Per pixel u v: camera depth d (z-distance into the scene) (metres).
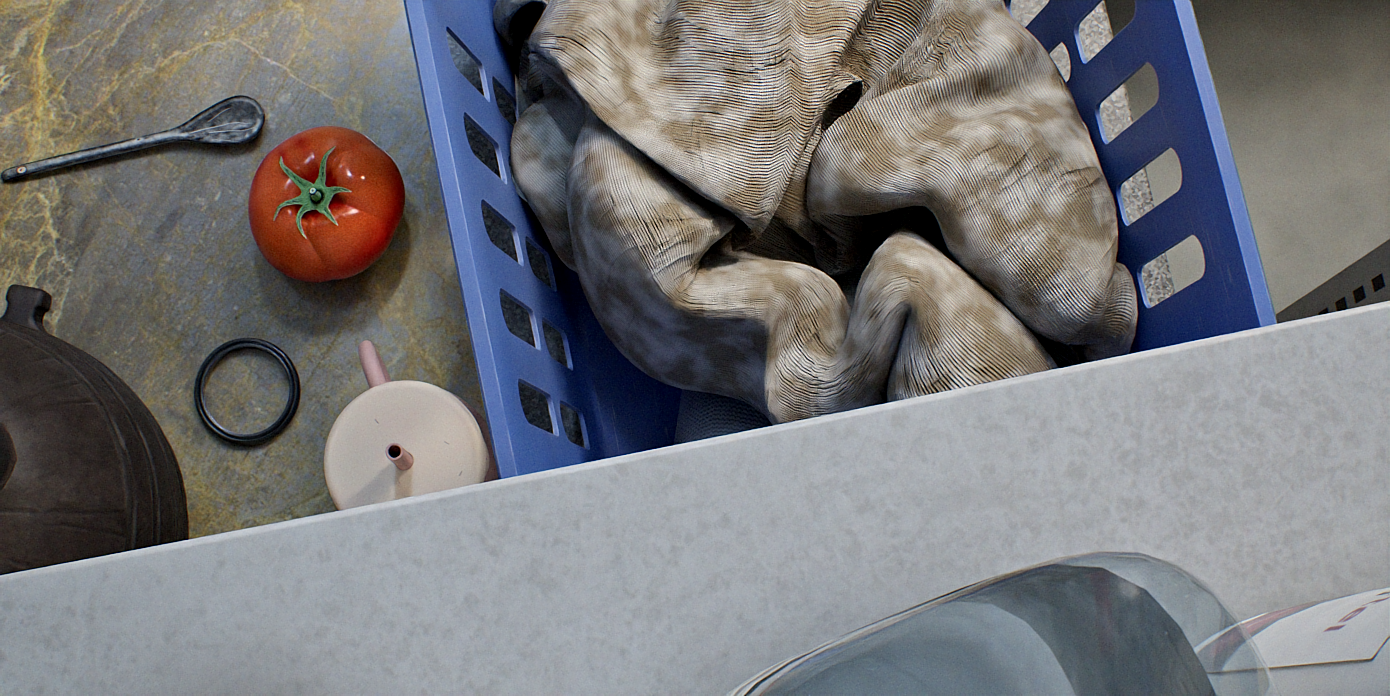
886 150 1.021
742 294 1.006
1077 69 1.052
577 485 0.486
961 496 0.487
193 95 1.150
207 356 1.121
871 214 1.035
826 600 0.483
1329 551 0.486
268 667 0.479
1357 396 0.492
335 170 1.079
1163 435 0.490
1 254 1.134
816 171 1.034
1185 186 0.958
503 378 0.914
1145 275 1.140
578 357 1.116
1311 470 0.489
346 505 1.037
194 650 0.479
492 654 0.480
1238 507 0.487
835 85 1.059
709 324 1.010
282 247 1.079
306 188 1.081
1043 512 0.487
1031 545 0.485
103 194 1.140
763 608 0.482
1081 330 1.006
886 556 0.484
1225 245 0.930
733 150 1.006
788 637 0.481
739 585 0.483
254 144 1.145
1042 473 0.488
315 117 1.148
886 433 0.489
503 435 0.900
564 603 0.482
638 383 1.123
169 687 0.478
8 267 1.133
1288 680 0.377
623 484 0.487
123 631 0.480
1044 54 1.049
